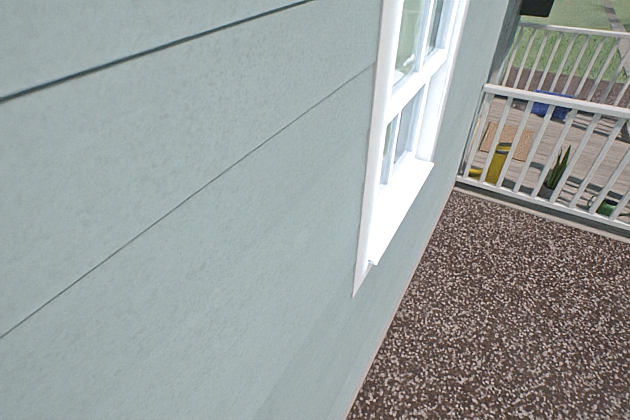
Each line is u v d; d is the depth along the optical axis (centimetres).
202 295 34.6
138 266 26.7
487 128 388.6
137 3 20.1
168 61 23.4
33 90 17.3
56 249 20.5
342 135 53.0
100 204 22.1
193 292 33.3
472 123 276.1
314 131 44.9
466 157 340.7
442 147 159.8
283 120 37.4
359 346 133.2
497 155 280.6
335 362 103.6
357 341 124.9
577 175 318.4
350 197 65.3
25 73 16.5
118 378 28.2
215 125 28.9
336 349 98.3
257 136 34.3
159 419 35.0
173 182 26.8
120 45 19.9
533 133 379.8
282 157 40.1
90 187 21.3
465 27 114.9
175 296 31.3
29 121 17.5
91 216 21.8
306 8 35.1
